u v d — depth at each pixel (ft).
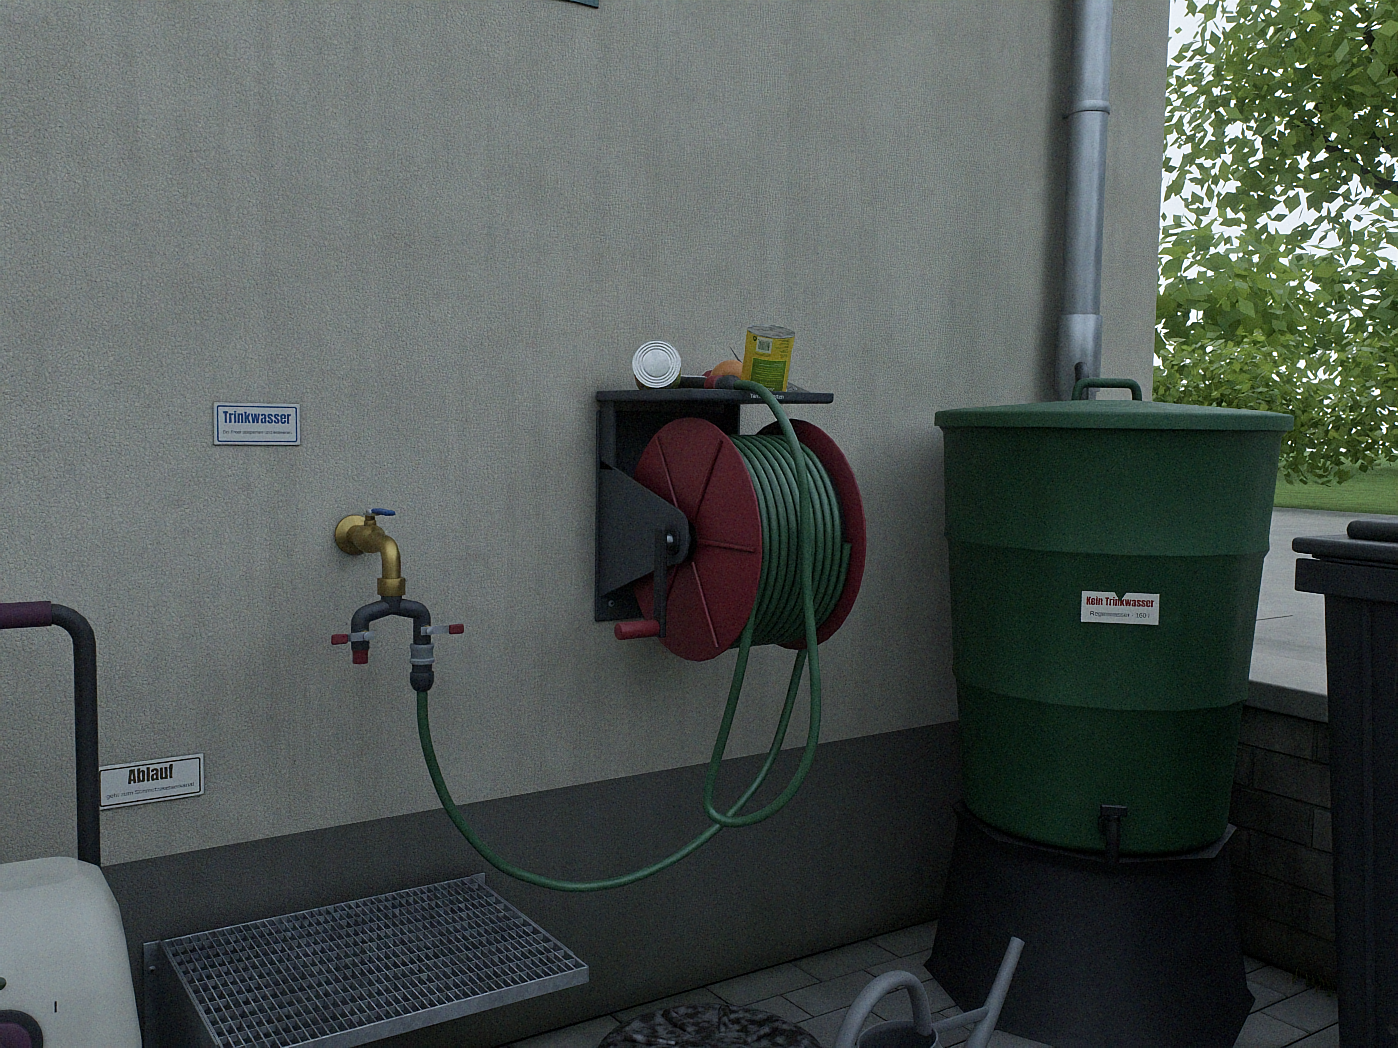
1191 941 6.898
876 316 7.924
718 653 6.107
